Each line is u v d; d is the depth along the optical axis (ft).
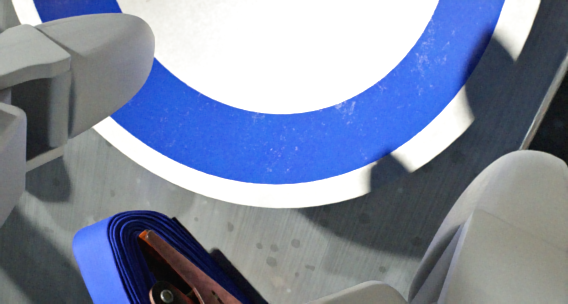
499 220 0.254
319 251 1.079
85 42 0.444
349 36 0.817
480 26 0.653
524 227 0.260
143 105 0.846
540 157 0.318
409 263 1.031
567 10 0.813
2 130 0.362
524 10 0.617
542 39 0.837
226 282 1.149
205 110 0.853
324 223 1.055
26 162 0.440
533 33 0.837
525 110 0.879
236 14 0.881
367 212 1.021
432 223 0.990
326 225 1.055
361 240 1.044
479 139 0.916
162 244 1.056
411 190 0.981
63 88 0.428
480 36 0.652
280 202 0.794
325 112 0.807
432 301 0.274
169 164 0.828
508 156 0.319
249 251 1.128
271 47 0.866
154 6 0.866
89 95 0.446
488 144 0.914
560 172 0.308
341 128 0.783
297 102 0.831
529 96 0.870
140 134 0.833
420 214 0.991
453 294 0.217
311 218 1.060
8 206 0.391
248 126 0.838
